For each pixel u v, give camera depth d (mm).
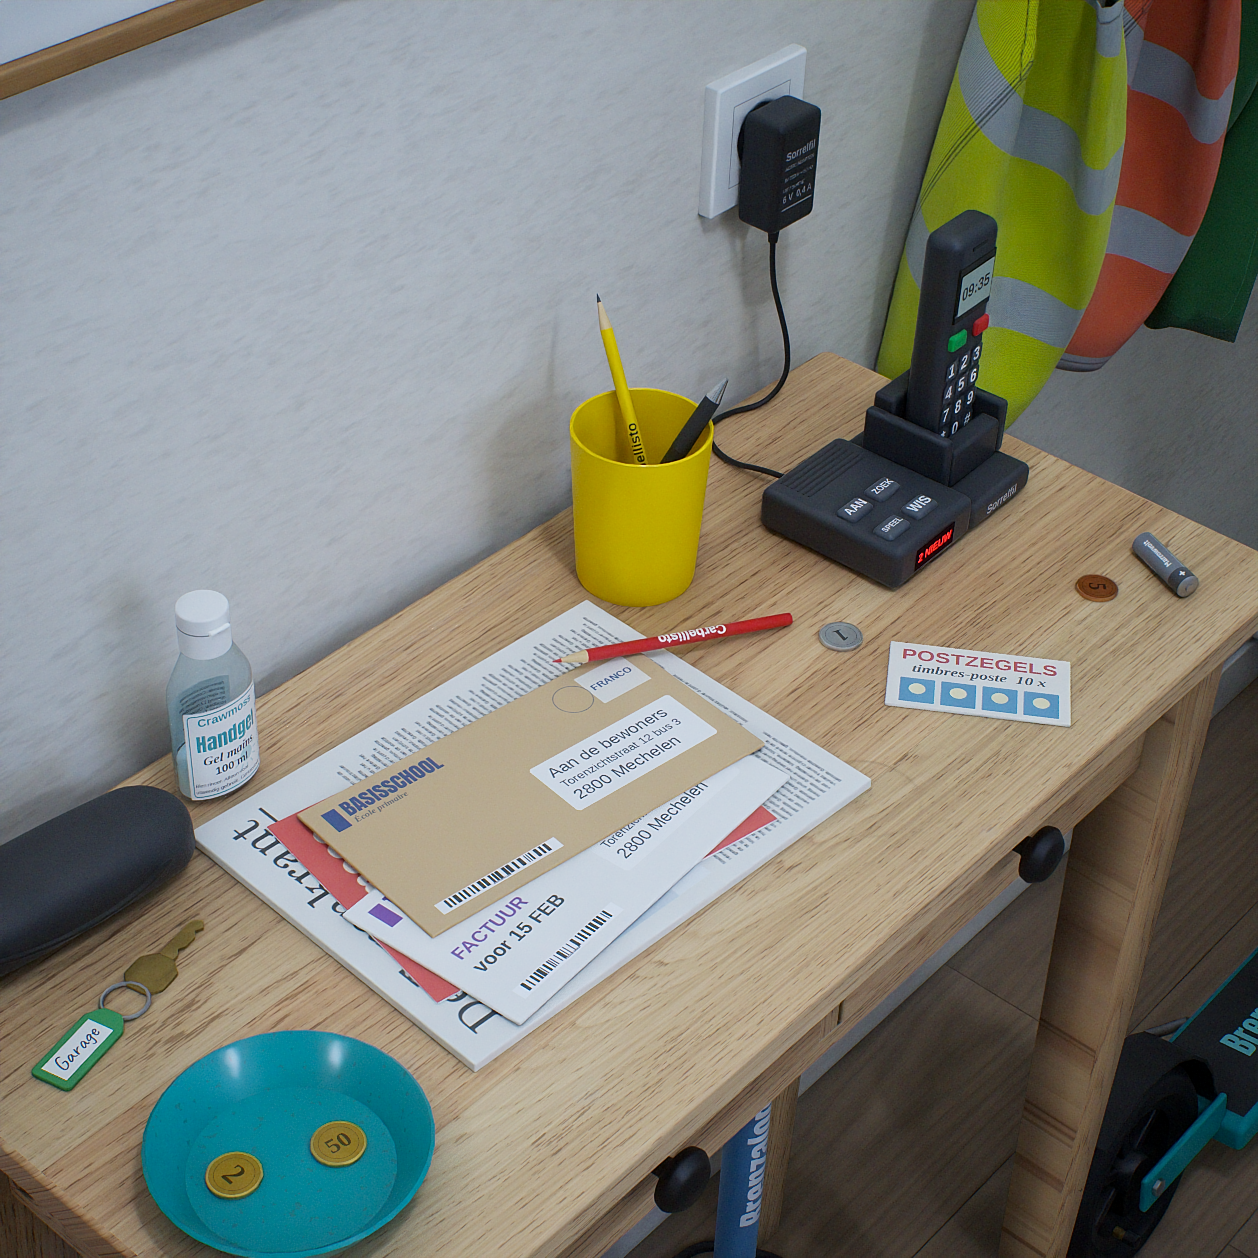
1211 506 2331
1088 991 1584
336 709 1271
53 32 994
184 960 1124
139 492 1166
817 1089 2170
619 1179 1037
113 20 1016
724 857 1184
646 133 1356
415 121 1202
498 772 1218
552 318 1364
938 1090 2175
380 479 1307
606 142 1331
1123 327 1753
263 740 1250
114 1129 1043
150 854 1133
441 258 1265
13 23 976
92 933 1135
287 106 1128
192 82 1076
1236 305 1801
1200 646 1342
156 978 1111
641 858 1175
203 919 1145
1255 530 2463
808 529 1386
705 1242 2021
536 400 1387
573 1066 1081
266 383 1202
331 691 1283
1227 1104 2050
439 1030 1087
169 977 1112
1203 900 2383
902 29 1516
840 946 1147
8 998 1101
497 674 1290
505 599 1352
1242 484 2372
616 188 1357
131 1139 1039
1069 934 1571
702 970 1131
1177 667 1326
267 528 1252
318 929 1135
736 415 1512
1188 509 2286
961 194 1539
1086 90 1519
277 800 1205
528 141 1278
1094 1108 1671
